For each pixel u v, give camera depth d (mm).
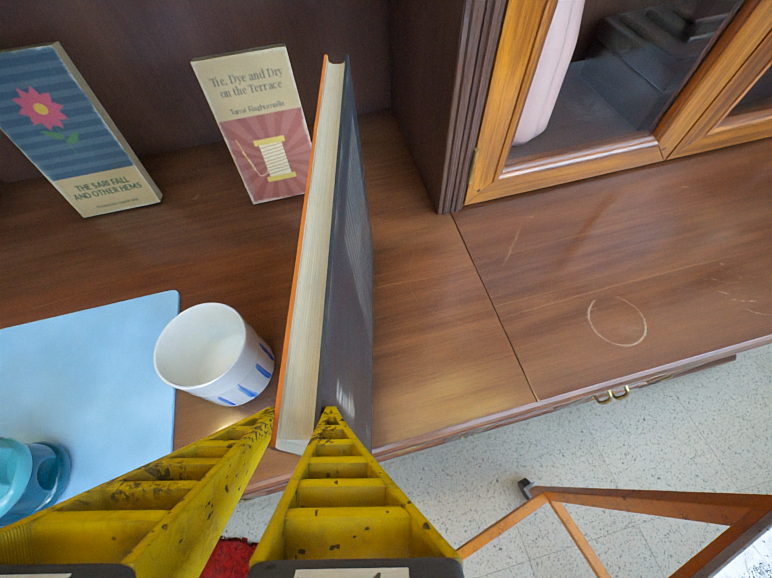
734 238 440
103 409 359
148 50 444
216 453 100
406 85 475
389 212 482
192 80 486
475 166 417
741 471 1036
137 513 69
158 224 487
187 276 442
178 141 554
